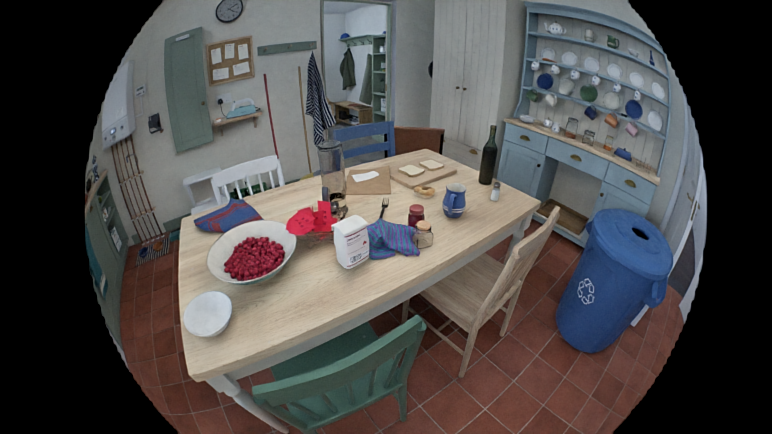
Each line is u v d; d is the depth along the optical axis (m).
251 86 2.161
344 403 0.711
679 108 1.057
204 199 2.323
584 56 1.730
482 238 0.955
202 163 2.173
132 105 1.405
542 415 0.938
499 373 1.195
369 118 4.746
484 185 1.324
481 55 2.188
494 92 2.235
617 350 1.152
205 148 2.135
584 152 1.769
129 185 1.702
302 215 0.883
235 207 1.070
